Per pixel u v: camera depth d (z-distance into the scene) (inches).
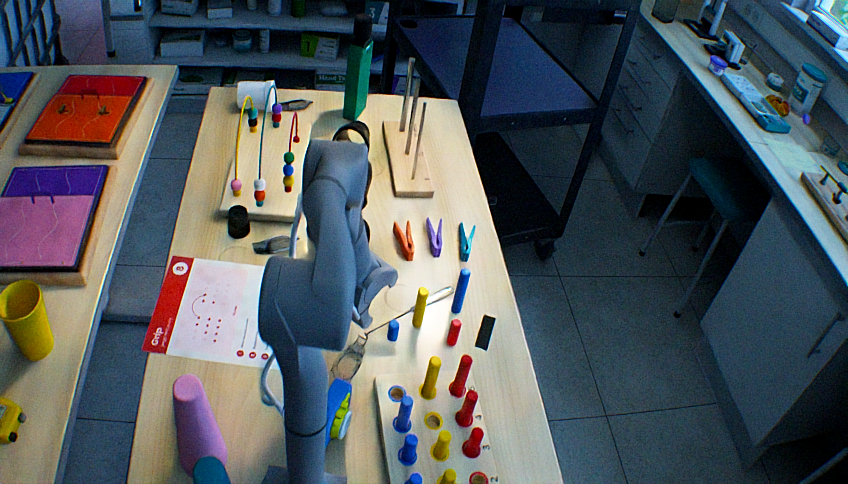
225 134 55.24
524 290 89.02
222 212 46.98
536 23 118.07
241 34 102.84
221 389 36.73
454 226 51.05
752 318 69.33
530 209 90.03
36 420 29.94
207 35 107.86
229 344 39.21
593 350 82.76
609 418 74.94
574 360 81.03
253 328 40.48
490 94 73.66
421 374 38.82
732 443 74.08
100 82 52.77
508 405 39.36
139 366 69.34
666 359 83.40
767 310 66.54
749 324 69.85
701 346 83.56
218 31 108.65
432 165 56.58
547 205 91.41
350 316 18.92
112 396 65.68
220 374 37.49
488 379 40.63
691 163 85.55
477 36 62.02
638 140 99.17
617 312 88.69
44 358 32.85
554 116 73.12
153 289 78.02
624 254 98.43
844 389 61.44
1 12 71.07
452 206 52.85
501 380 40.72
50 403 30.91
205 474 25.88
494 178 93.98
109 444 61.39
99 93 51.46
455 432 36.15
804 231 58.98
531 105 73.51
